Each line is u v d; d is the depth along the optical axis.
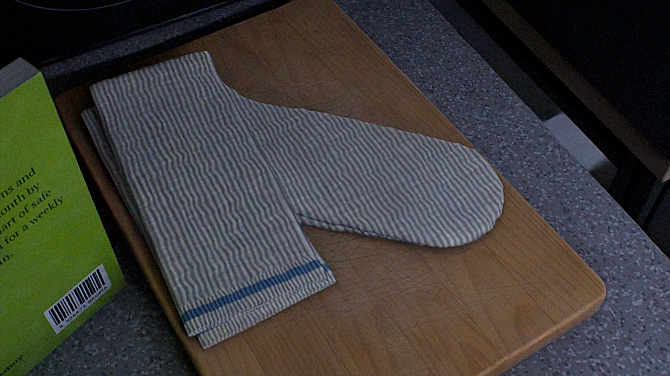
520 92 1.579
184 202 0.521
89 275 0.481
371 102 0.596
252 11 0.695
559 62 0.770
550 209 0.562
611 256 0.537
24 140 0.379
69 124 0.581
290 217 0.515
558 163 0.588
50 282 0.454
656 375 0.483
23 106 0.368
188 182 0.525
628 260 0.535
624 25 0.658
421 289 0.495
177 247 0.503
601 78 0.712
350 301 0.490
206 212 0.518
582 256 0.537
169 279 0.489
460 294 0.493
